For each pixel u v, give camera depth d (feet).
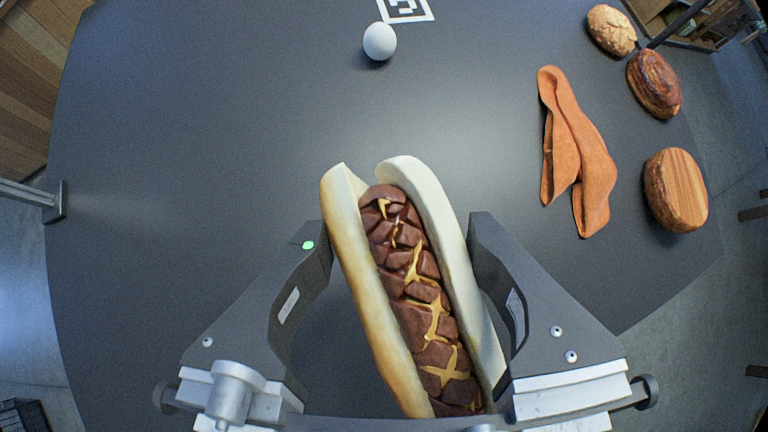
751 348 3.612
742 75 5.418
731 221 4.097
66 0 1.320
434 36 1.269
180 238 1.048
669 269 1.154
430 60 1.242
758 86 5.640
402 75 1.218
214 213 1.074
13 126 2.058
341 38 1.237
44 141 2.705
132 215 1.047
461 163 1.165
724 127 4.587
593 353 0.242
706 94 4.694
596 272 1.125
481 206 1.140
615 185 1.204
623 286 1.122
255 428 0.246
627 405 0.212
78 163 1.064
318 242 0.428
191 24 1.222
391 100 1.193
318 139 1.146
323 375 1.000
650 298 1.121
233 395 0.226
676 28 1.084
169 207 1.065
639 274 1.138
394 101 1.193
